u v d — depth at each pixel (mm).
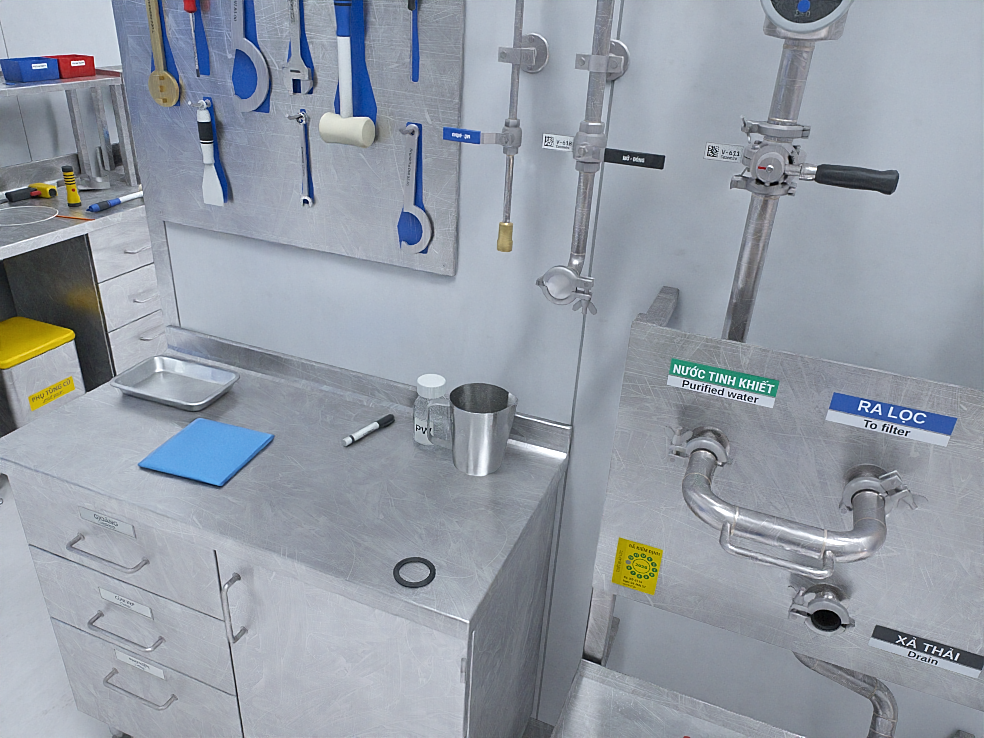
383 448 1462
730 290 1237
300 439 1476
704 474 1021
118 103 2936
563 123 1229
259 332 1679
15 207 2734
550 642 1732
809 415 1042
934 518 1035
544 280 1177
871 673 1176
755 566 1176
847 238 1137
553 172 1269
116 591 1468
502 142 1167
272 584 1265
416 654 1196
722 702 1609
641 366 1109
